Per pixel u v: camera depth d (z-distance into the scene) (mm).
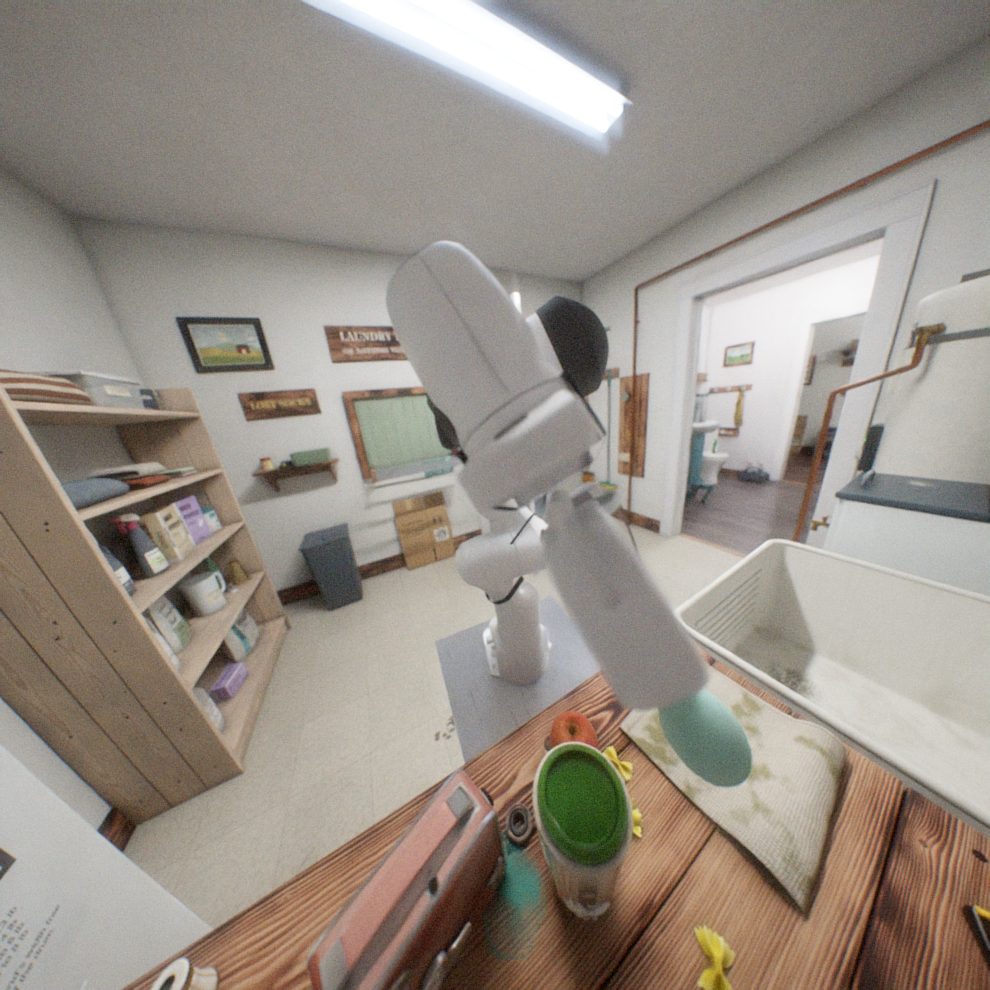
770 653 806
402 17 730
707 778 168
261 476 1903
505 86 937
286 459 1953
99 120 905
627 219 1838
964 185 1006
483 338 151
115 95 845
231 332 1653
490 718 580
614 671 97
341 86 921
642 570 96
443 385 166
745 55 932
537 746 366
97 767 837
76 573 728
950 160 1017
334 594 2010
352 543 2310
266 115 978
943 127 1011
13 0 620
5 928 222
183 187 1216
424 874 196
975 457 855
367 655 1609
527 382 151
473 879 216
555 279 2662
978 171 975
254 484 1893
